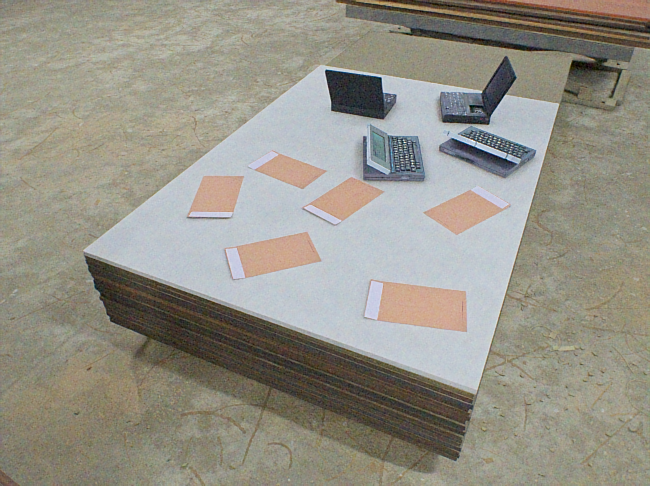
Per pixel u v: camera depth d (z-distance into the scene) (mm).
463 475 1496
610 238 2326
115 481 1495
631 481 1472
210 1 5497
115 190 2684
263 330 1447
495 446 1564
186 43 4455
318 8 5227
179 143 3066
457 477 1492
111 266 1615
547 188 2645
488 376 1761
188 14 5134
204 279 1524
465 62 2895
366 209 1786
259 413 1664
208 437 1601
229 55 4208
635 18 3027
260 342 1493
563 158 2875
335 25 4784
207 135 3139
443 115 2266
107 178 2776
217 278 1527
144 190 2680
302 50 4274
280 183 1920
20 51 4380
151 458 1549
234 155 2085
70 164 2897
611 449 1549
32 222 2479
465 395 1243
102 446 1580
